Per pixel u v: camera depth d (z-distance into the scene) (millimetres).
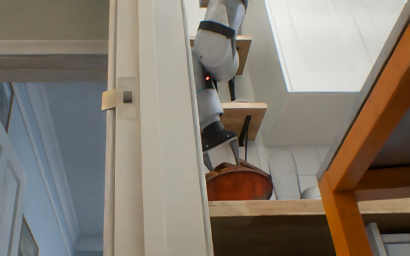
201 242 585
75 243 6004
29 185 3414
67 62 2018
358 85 1518
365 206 922
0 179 2311
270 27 1670
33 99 3512
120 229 591
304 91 1495
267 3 1730
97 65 2041
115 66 755
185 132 679
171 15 819
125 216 601
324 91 1499
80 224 5669
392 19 1722
